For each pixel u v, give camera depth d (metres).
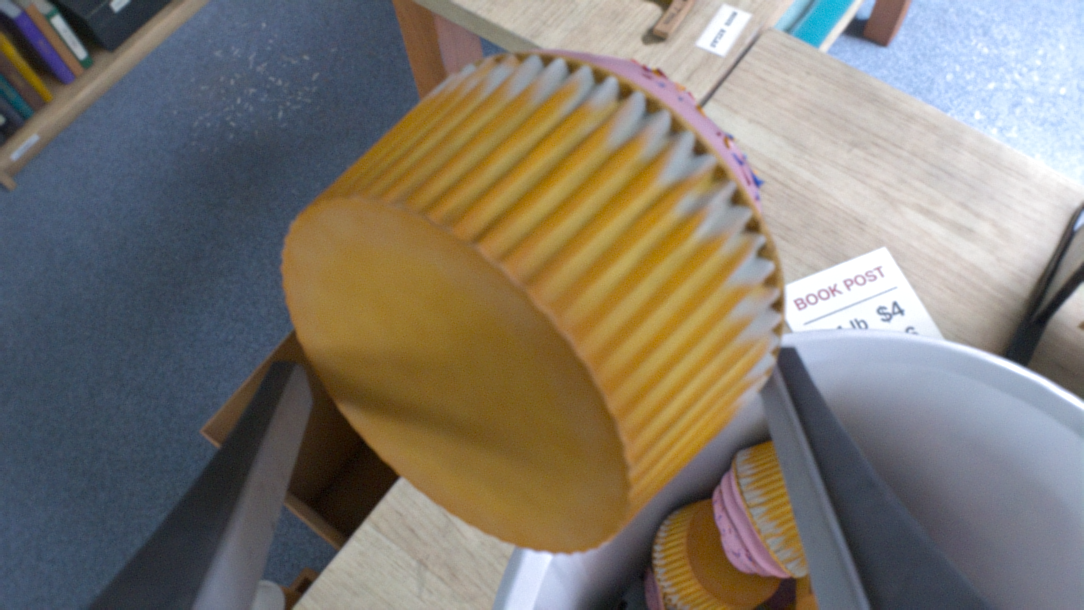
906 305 0.609
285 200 1.750
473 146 0.090
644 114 0.096
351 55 1.917
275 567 1.418
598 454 0.088
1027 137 1.714
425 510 0.566
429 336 0.095
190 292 1.666
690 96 0.120
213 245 1.712
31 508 1.485
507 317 0.084
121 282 1.687
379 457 1.490
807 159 0.672
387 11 1.972
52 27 1.738
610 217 0.086
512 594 0.286
